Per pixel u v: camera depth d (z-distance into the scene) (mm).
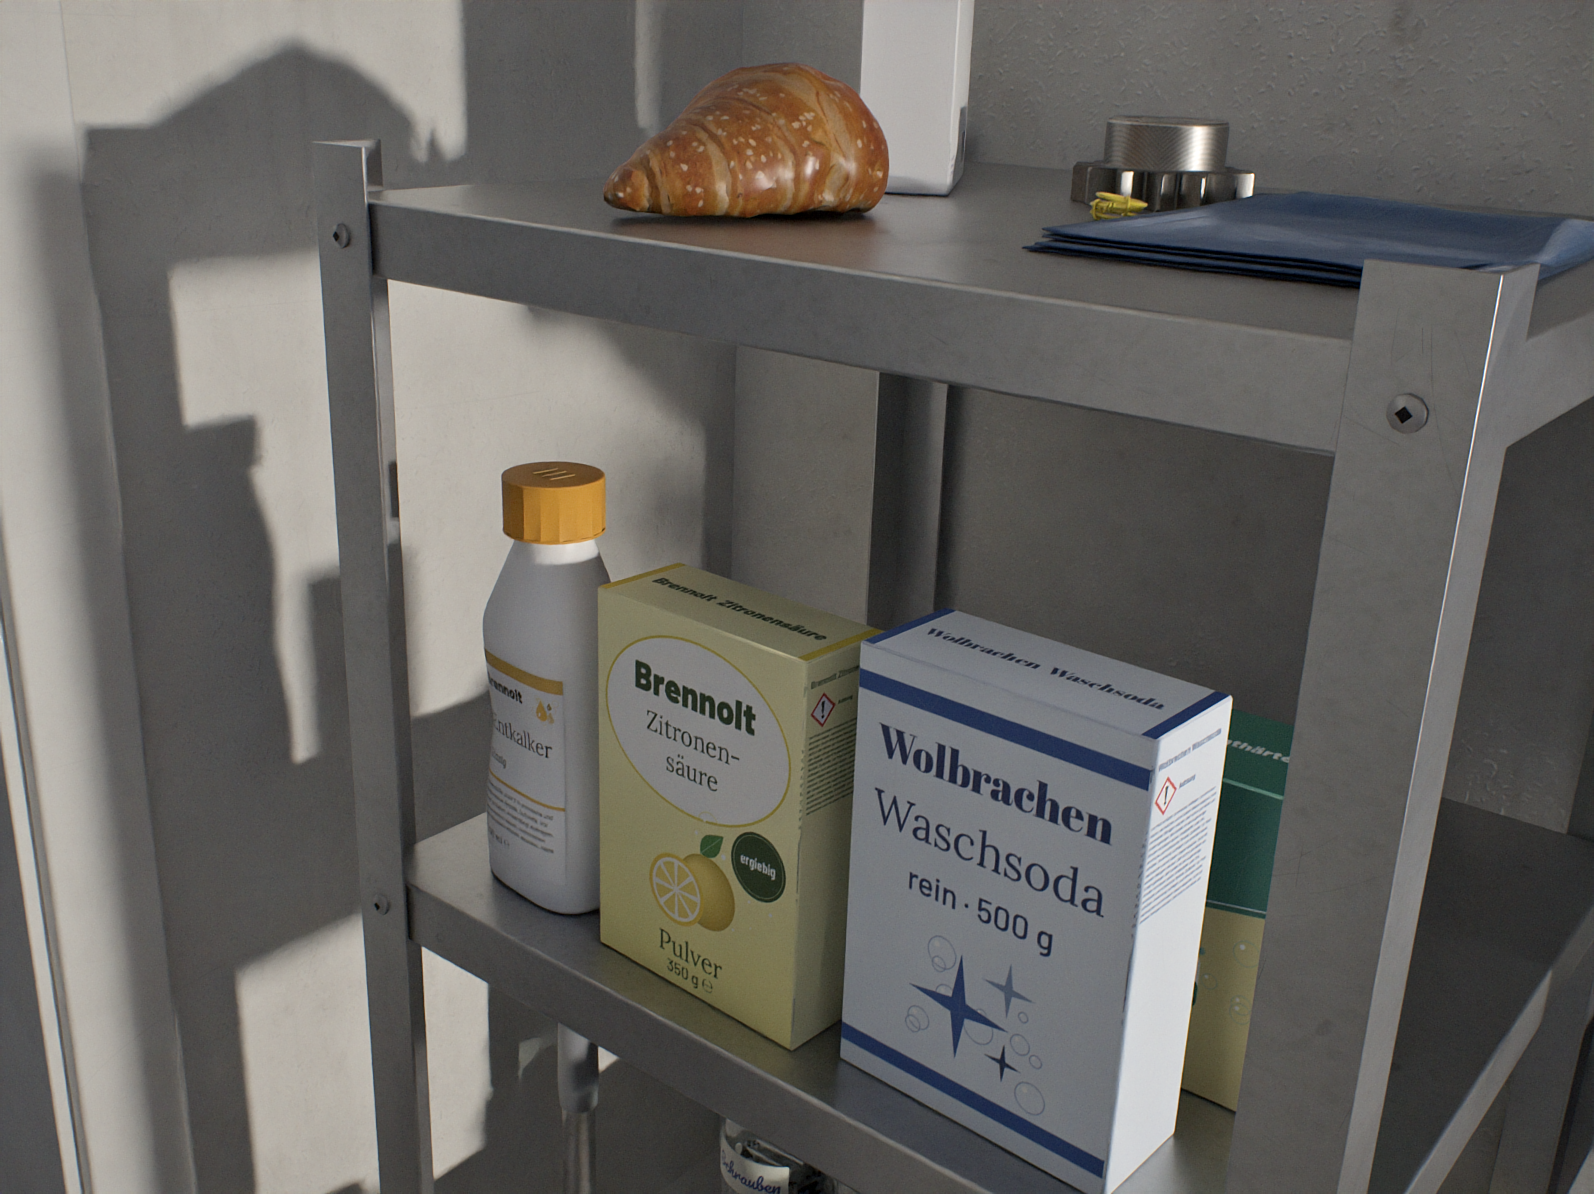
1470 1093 595
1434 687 399
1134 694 508
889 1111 572
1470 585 403
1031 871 517
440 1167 1043
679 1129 1252
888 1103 577
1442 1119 579
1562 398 447
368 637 679
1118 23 858
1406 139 780
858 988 585
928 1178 549
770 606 604
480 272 583
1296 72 805
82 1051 795
